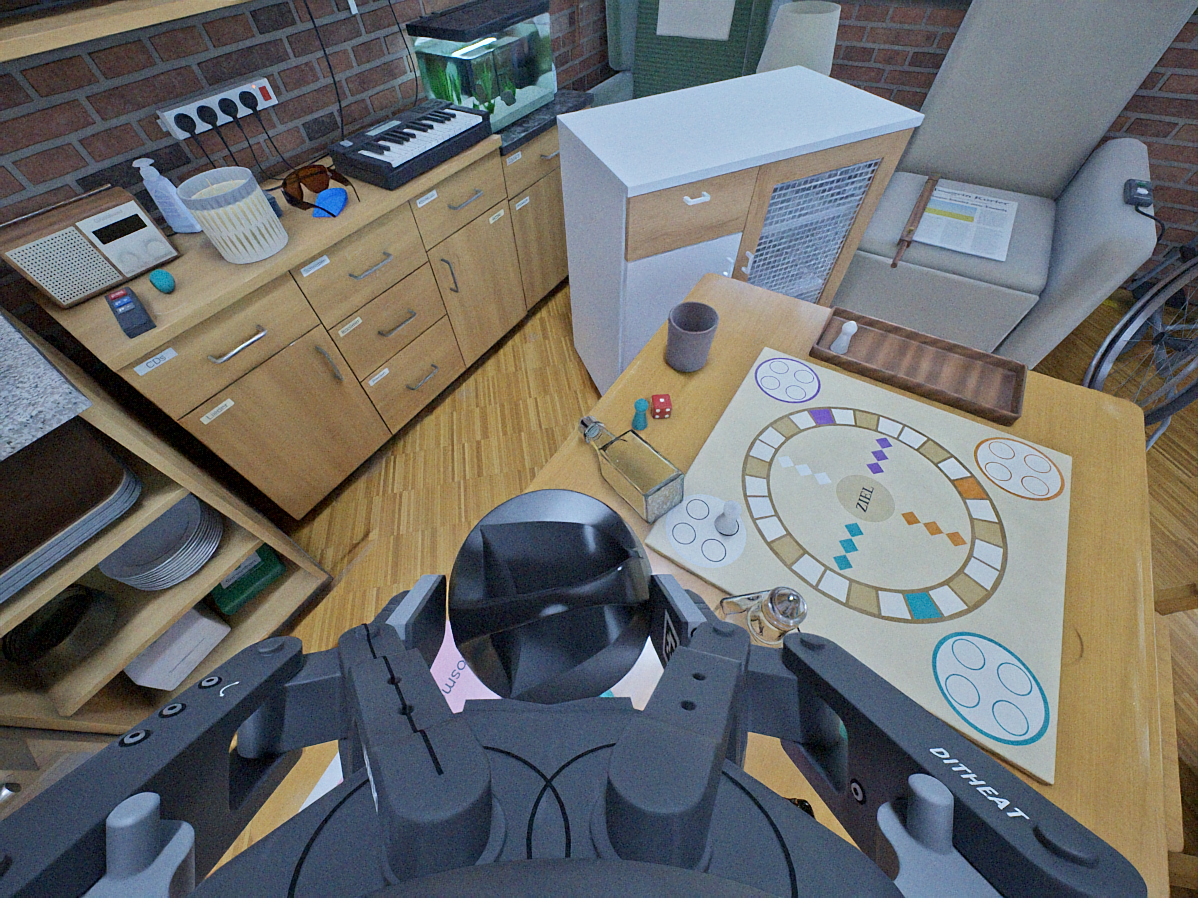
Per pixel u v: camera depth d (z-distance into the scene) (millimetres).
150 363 923
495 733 73
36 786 890
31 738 791
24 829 55
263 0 1145
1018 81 1490
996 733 449
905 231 1446
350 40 1340
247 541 1044
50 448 879
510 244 1677
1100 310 1866
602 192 1053
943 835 61
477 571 144
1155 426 1513
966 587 535
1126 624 511
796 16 1439
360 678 78
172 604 963
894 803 69
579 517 159
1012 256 1369
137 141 1064
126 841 56
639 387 778
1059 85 1447
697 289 934
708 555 578
